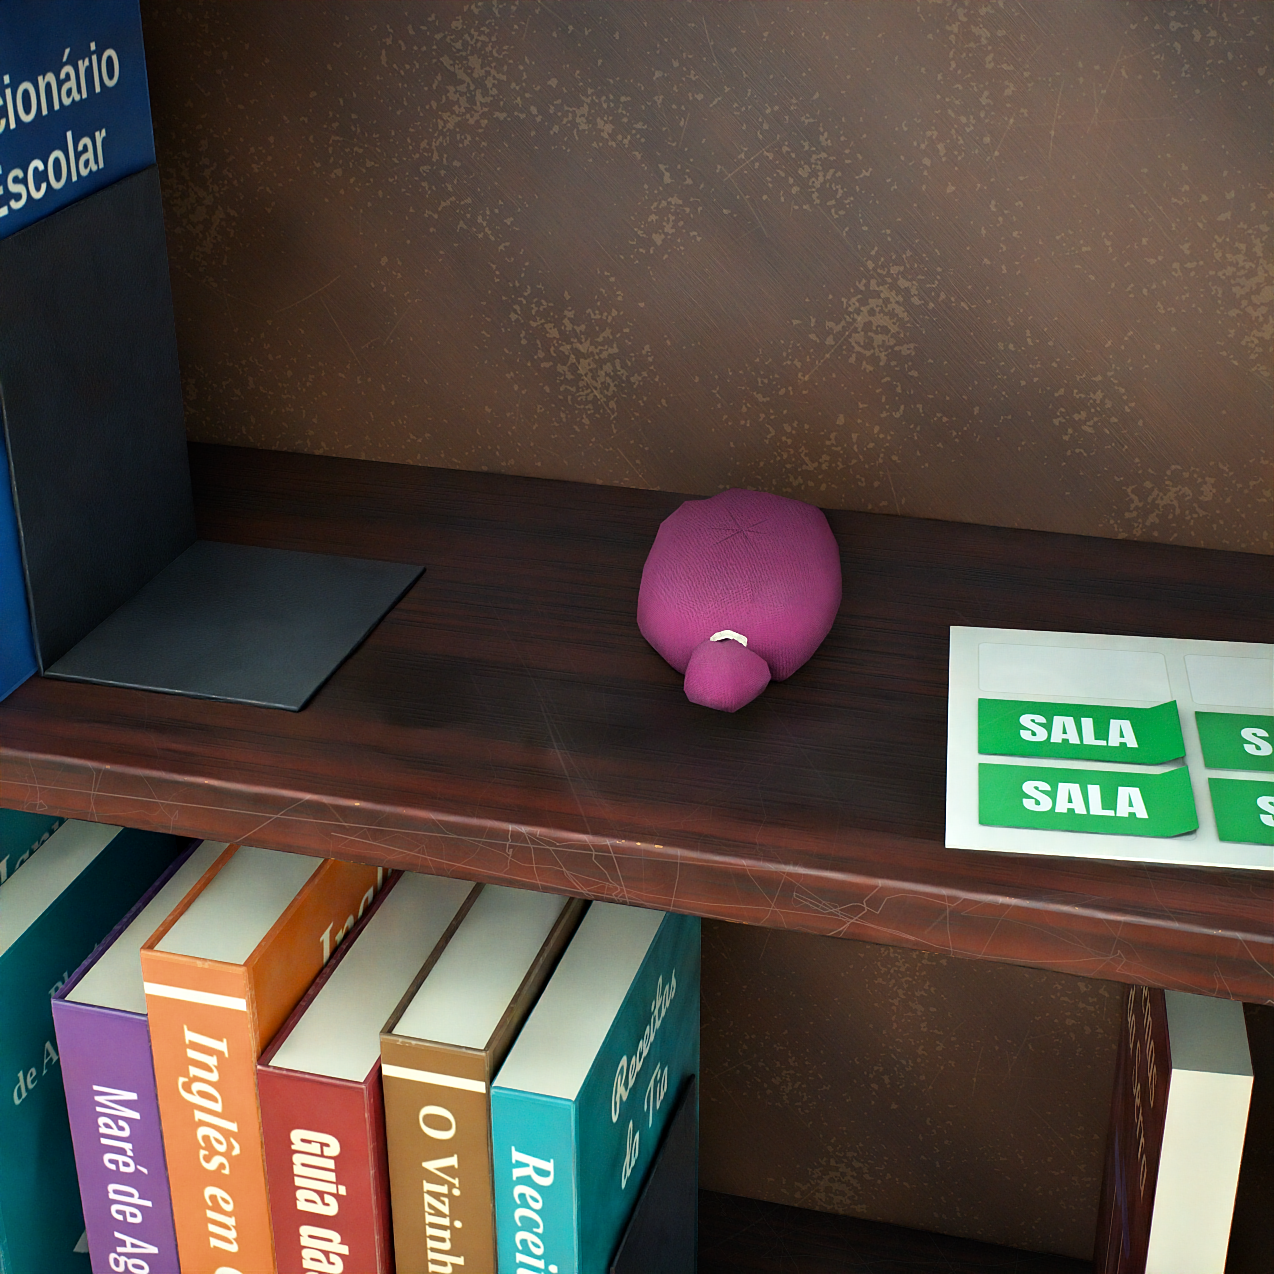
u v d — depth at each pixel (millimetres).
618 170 776
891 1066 914
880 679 683
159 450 743
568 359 813
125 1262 761
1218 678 680
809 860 587
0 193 637
